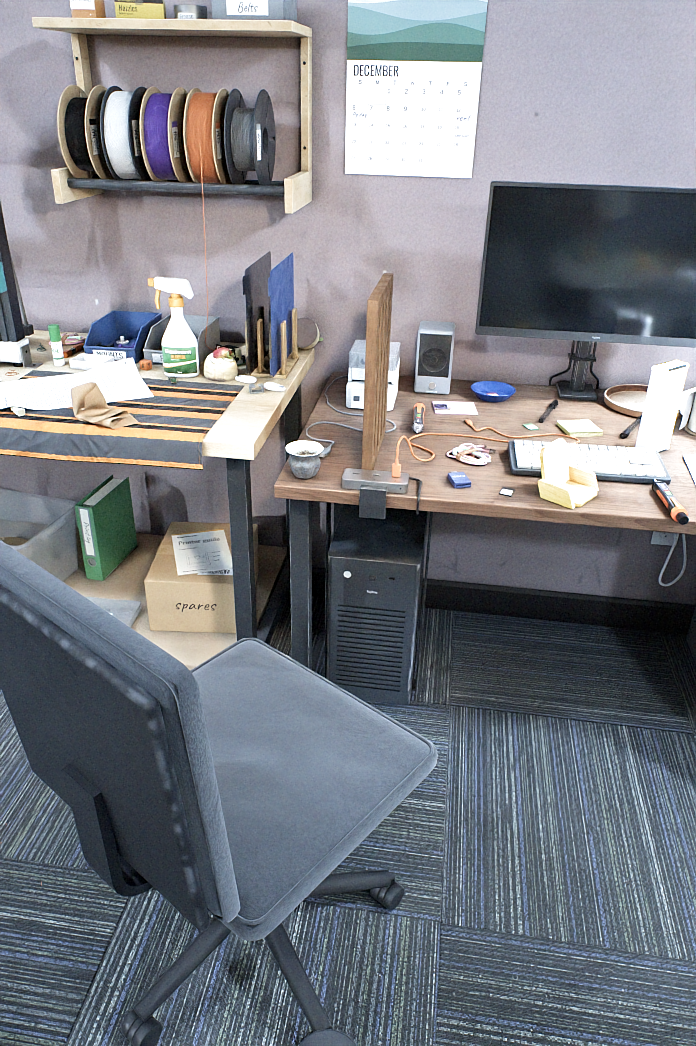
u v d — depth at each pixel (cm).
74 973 139.1
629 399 190.7
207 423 157.1
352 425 174.0
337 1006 135.0
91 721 87.4
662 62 165.6
